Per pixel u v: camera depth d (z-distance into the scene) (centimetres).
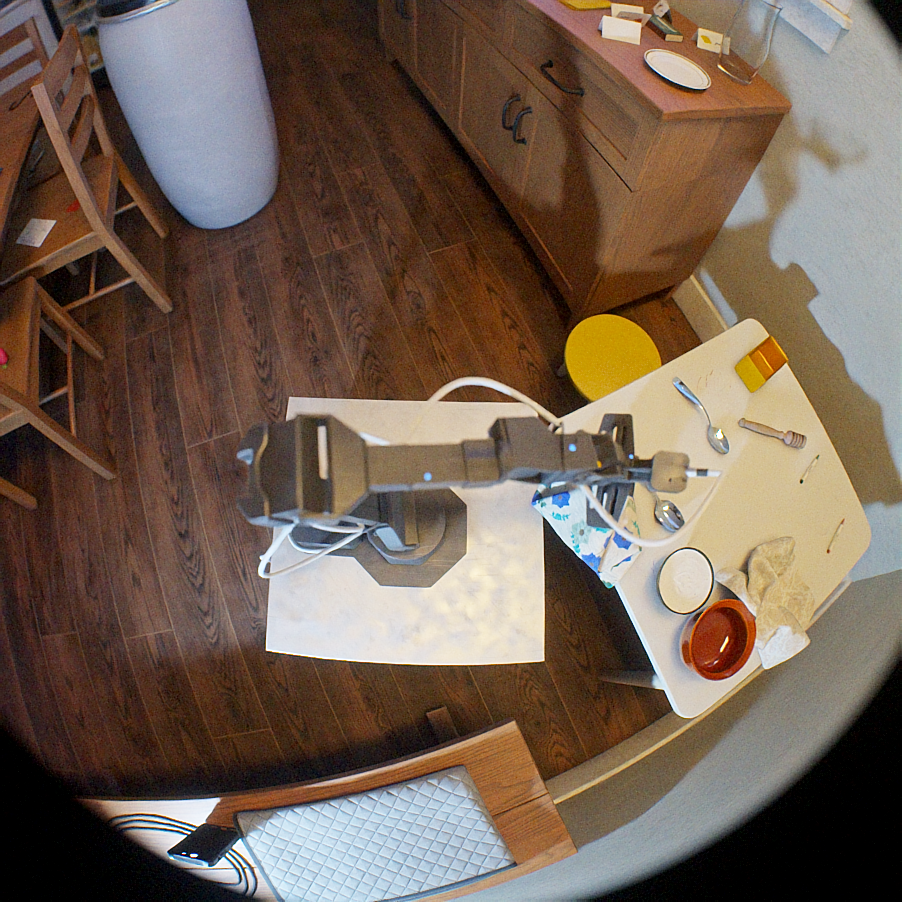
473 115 156.7
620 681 90.8
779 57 80.9
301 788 58.8
